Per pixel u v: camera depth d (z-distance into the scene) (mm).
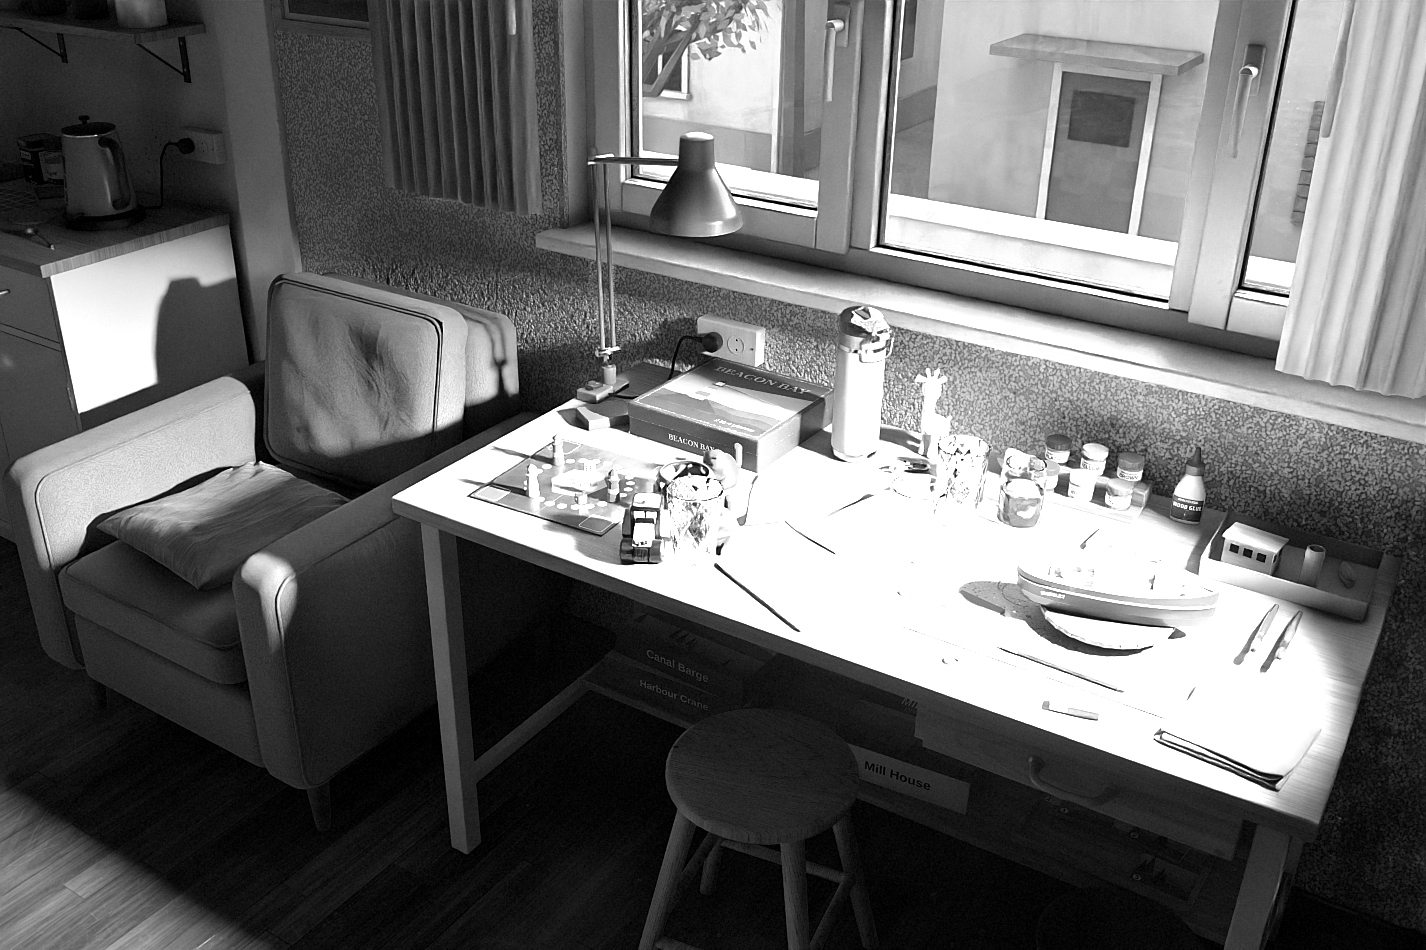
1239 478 2104
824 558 1956
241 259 3240
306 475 2876
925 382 2210
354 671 2376
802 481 2178
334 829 2509
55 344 2904
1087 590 1760
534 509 2079
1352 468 2002
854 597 1861
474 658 2680
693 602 1852
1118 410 2173
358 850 2460
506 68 2530
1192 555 1991
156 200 3251
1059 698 1645
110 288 2947
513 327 2736
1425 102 1715
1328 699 1669
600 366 2740
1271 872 1554
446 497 2118
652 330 2632
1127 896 2023
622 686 2614
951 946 2275
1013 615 1829
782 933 2297
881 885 2404
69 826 2498
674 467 2227
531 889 2380
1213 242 2044
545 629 2963
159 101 3187
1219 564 1912
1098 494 2141
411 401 2643
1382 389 1890
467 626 2633
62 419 3006
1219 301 2073
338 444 2764
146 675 2548
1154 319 2162
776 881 2409
